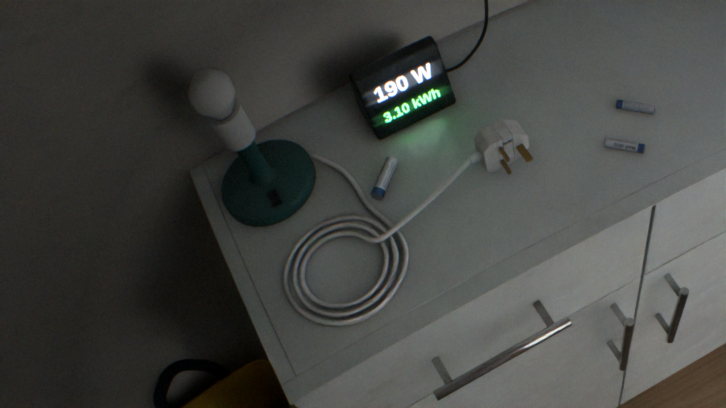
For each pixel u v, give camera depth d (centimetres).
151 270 88.2
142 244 83.3
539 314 81.6
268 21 67.0
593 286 87.0
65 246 75.1
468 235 74.7
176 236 86.0
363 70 72.0
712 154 77.5
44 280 77.1
